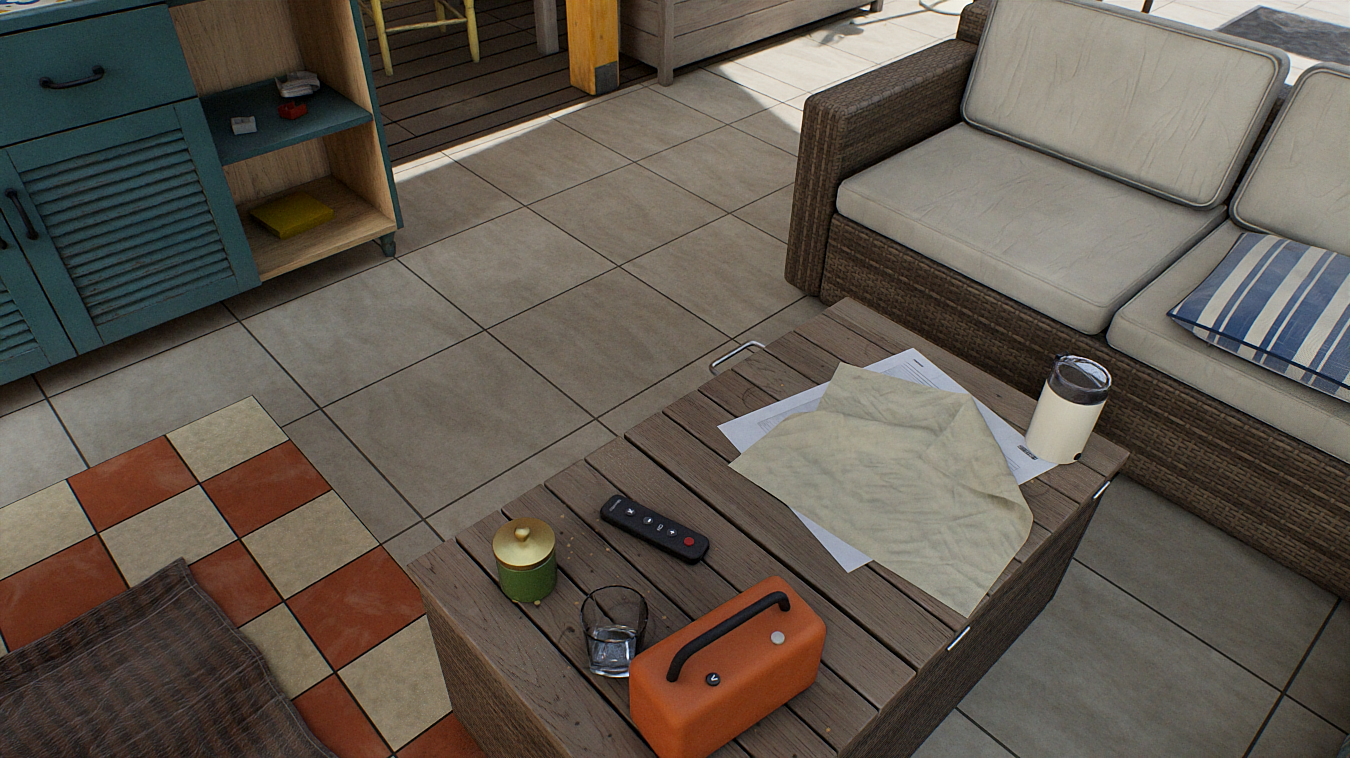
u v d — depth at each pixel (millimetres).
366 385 2135
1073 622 1673
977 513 1313
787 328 2343
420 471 1927
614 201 2827
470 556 1250
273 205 2496
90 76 1767
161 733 1464
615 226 2712
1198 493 1801
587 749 1030
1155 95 2005
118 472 1905
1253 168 1941
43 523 1796
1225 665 1610
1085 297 1805
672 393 2138
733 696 964
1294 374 1564
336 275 2482
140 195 1975
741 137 3193
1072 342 1862
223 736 1462
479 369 2189
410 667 1571
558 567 1234
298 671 1560
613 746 1034
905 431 1404
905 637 1153
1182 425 1762
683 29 3436
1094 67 2084
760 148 3130
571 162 3020
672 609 1177
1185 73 1956
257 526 1802
